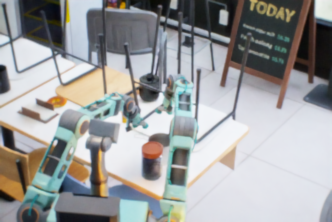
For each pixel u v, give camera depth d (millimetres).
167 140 2951
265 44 4721
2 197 3818
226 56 4925
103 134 2129
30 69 3599
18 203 3796
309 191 3957
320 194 3936
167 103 2708
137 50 4480
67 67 3656
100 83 3490
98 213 2001
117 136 2171
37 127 3138
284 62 4657
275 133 4480
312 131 4513
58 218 2029
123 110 2639
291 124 4582
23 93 3407
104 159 2153
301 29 4530
